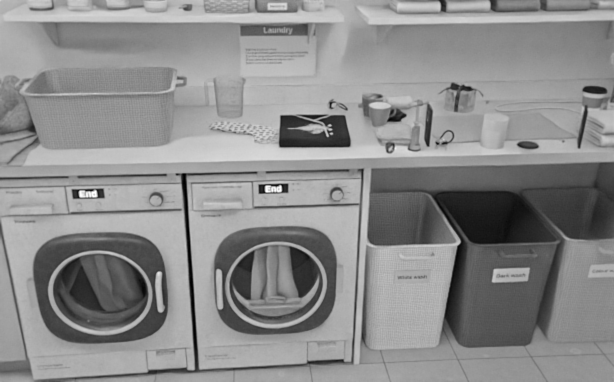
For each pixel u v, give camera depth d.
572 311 2.688
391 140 2.280
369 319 2.637
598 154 2.257
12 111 2.314
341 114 2.616
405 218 2.956
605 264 2.588
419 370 2.589
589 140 2.343
